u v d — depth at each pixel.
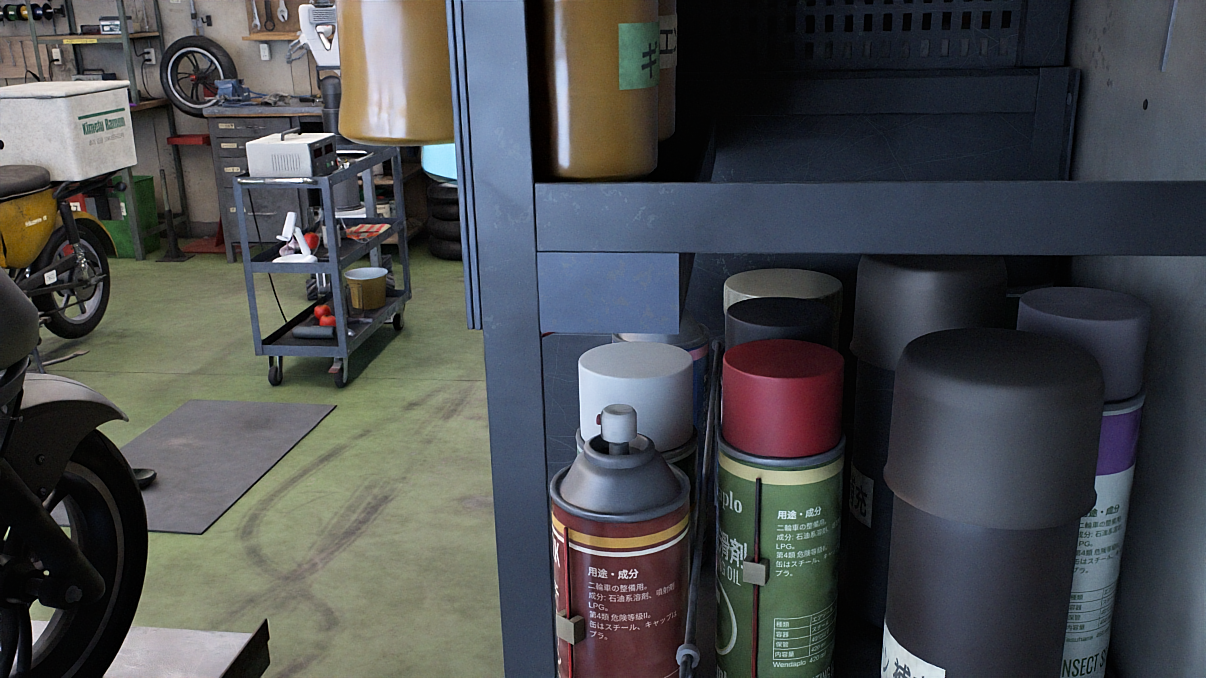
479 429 3.623
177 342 4.630
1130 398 0.535
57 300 5.334
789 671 0.568
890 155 0.785
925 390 0.450
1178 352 0.556
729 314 0.621
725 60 0.790
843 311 0.827
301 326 4.175
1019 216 0.359
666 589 0.499
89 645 1.494
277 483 3.264
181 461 3.419
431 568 2.759
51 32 6.351
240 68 6.261
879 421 0.647
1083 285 0.715
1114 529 0.551
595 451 0.496
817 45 0.777
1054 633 0.473
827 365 0.534
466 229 0.387
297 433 3.612
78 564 1.370
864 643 0.675
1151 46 0.601
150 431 3.663
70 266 4.467
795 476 0.532
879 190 0.362
